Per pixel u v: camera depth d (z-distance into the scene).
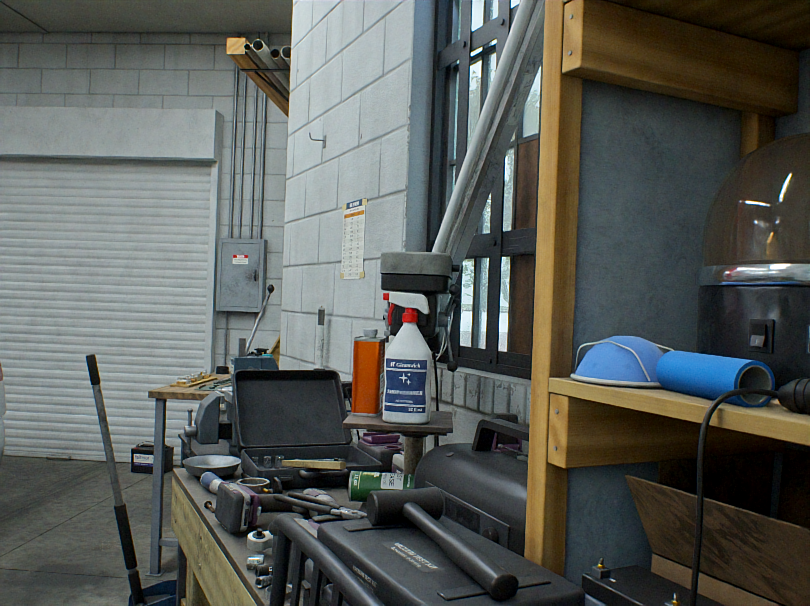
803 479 1.026
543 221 0.965
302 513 1.607
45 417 5.975
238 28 5.826
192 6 5.407
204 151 5.753
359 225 2.663
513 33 1.642
